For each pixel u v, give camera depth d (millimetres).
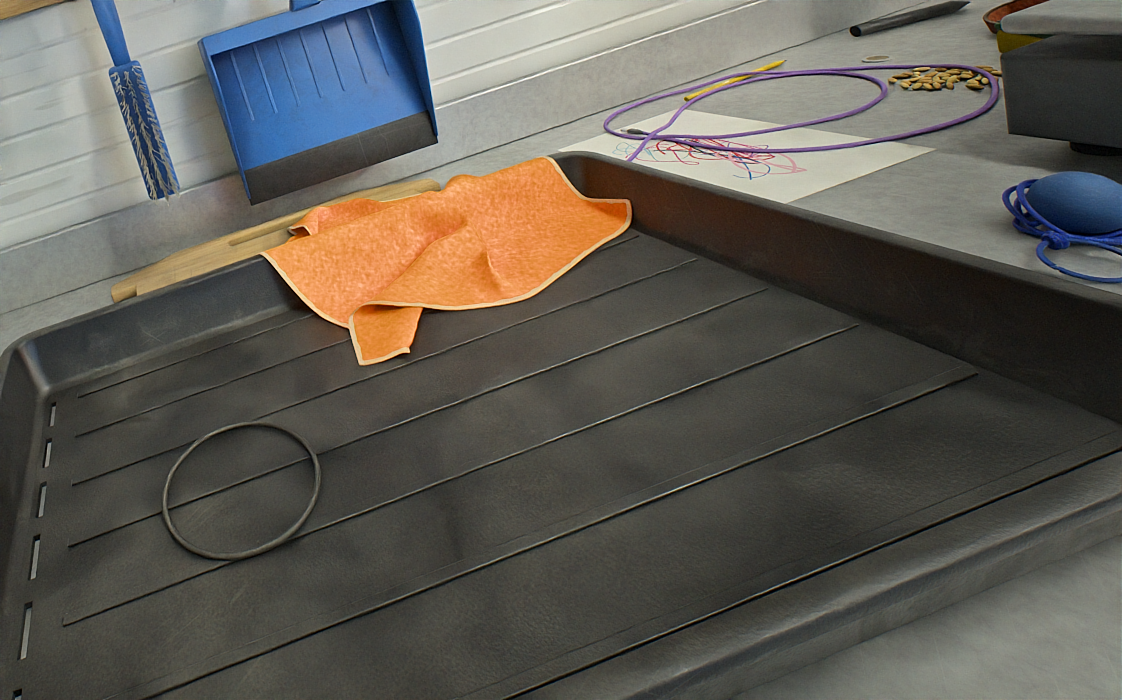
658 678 203
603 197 575
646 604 266
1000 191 453
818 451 307
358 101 744
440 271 544
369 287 562
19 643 334
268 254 583
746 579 264
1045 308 304
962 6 791
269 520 362
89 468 449
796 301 405
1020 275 313
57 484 443
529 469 344
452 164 800
